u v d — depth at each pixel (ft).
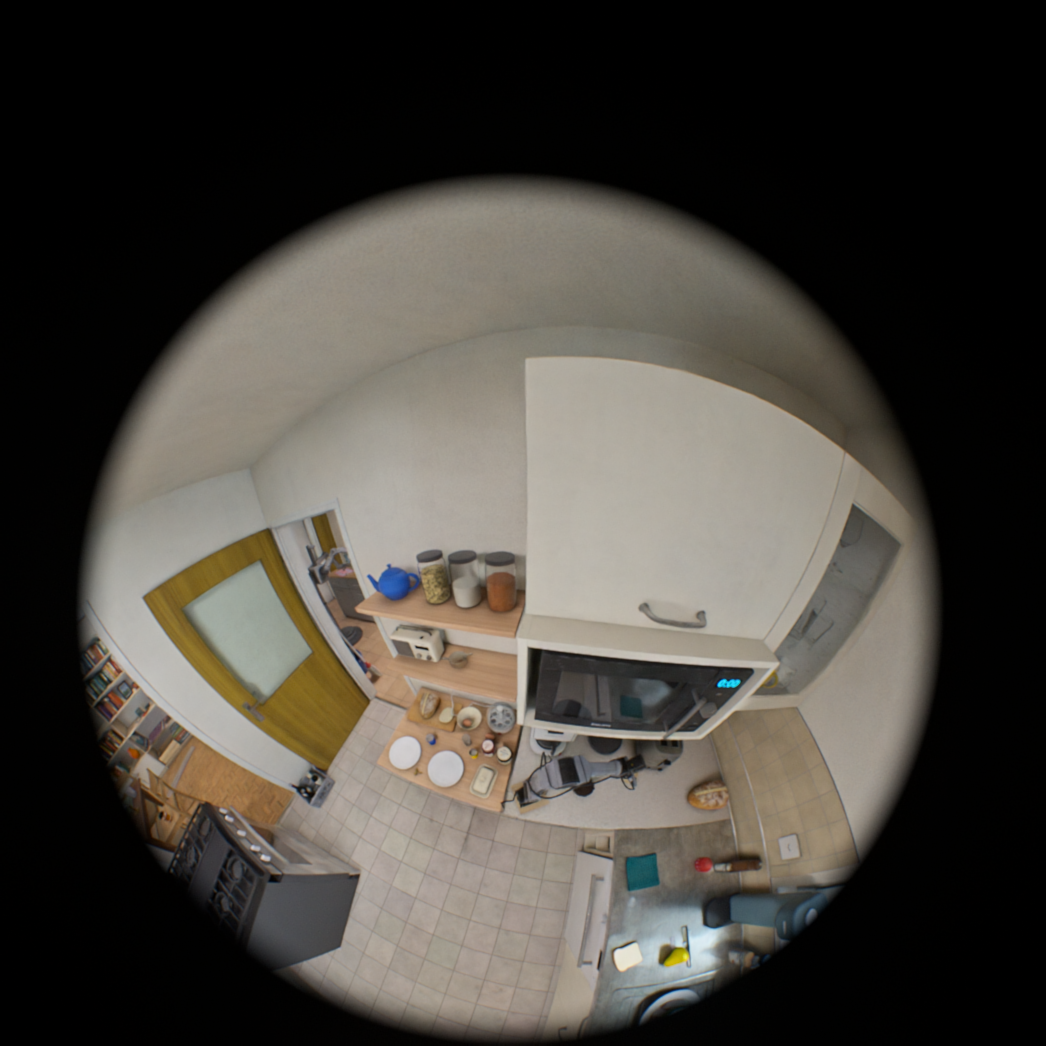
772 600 0.833
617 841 1.729
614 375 0.555
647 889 1.117
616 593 1.140
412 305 0.595
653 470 0.744
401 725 3.792
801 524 0.550
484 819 3.912
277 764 3.137
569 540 1.042
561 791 2.412
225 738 2.018
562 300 0.637
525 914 2.035
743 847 0.999
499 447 1.702
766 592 0.828
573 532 1.014
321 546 11.260
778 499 0.561
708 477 0.669
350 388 1.442
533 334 1.019
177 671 1.282
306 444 1.903
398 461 1.937
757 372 0.577
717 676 1.035
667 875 1.184
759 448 0.488
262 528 2.954
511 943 1.477
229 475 1.887
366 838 3.117
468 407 1.518
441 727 3.764
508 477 1.853
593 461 0.800
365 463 1.998
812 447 0.326
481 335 1.070
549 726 1.756
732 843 1.166
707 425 0.544
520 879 2.715
